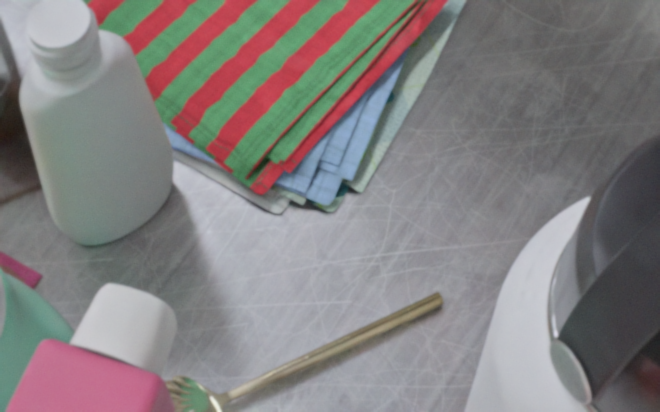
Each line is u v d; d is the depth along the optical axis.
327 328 0.495
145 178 0.488
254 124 0.519
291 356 0.490
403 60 0.542
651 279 0.217
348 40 0.538
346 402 0.481
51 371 0.210
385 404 0.481
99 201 0.479
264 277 0.505
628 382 0.240
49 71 0.407
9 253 0.511
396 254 0.510
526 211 0.518
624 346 0.226
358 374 0.486
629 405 0.246
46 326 0.321
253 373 0.487
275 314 0.498
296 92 0.525
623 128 0.537
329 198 0.517
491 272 0.506
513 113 0.540
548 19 0.563
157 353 0.218
